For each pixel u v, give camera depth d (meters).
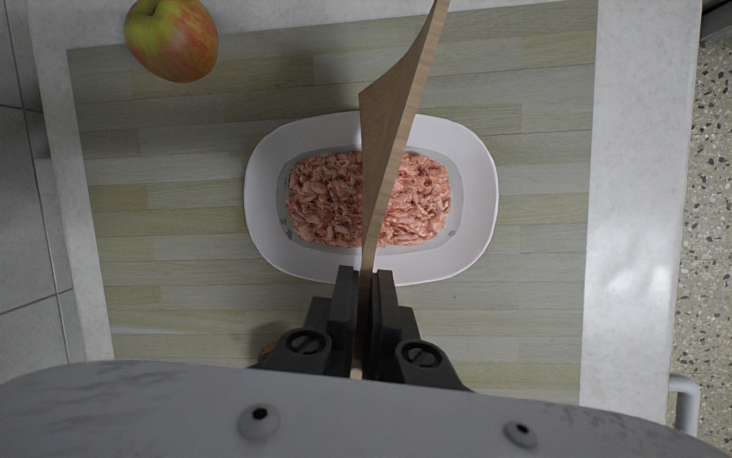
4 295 0.422
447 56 0.322
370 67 0.331
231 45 0.342
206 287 0.383
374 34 0.326
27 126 0.455
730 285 1.133
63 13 0.357
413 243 0.330
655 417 0.351
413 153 0.328
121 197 0.378
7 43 0.433
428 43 0.113
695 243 1.126
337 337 0.085
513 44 0.314
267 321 0.381
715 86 1.055
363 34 0.327
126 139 0.368
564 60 0.312
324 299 0.111
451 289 0.354
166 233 0.379
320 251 0.350
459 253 0.329
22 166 0.446
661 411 0.350
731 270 1.126
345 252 0.349
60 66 0.365
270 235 0.348
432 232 0.327
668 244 0.326
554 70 0.314
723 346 1.164
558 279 0.340
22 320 0.441
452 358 0.364
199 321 0.390
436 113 0.330
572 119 0.318
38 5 0.358
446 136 0.315
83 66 0.361
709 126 1.073
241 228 0.369
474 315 0.355
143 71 0.355
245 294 0.379
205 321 0.390
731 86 1.051
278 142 0.330
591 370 0.351
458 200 0.329
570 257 0.336
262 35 0.337
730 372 1.173
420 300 0.359
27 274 0.448
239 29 0.340
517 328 0.352
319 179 0.328
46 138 0.478
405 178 0.321
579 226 0.331
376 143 0.279
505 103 0.322
